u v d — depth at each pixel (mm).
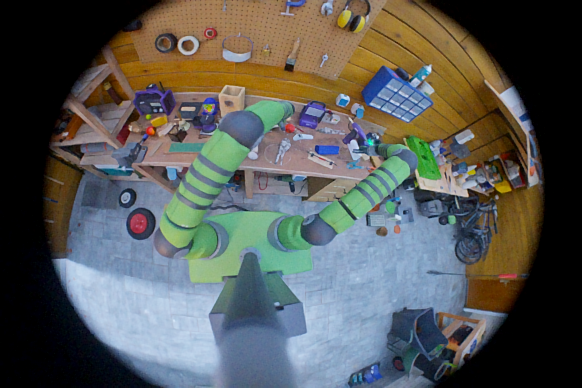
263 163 907
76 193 1021
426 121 1085
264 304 112
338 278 1693
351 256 1825
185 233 333
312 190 1566
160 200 1425
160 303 1086
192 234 357
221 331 72
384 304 1723
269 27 475
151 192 1413
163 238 330
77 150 745
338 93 947
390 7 309
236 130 280
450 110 877
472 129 1007
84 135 541
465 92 652
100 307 770
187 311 1150
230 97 773
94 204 1088
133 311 934
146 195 1385
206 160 287
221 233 548
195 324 1121
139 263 1150
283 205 1800
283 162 944
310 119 1045
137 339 809
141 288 1068
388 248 2013
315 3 349
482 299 1830
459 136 1131
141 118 764
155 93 693
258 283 174
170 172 795
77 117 500
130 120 930
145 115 779
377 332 1556
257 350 53
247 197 1659
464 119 927
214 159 291
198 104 900
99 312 738
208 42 505
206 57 594
